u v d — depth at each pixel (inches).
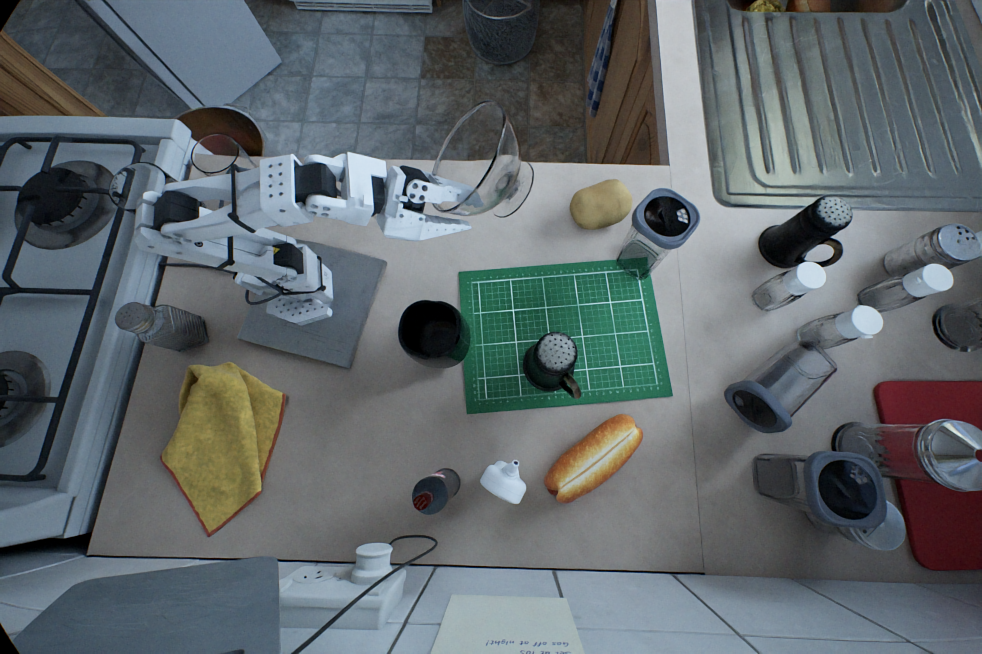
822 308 23.38
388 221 15.12
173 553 20.20
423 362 20.50
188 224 13.49
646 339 22.86
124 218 24.26
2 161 24.51
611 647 12.82
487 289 23.67
